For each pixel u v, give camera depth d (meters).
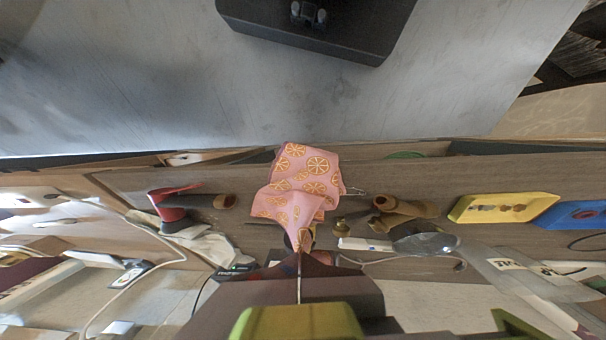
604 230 0.207
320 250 0.139
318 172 0.150
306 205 0.141
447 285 0.382
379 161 0.175
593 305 0.280
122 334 0.297
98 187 0.221
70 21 0.100
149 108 0.135
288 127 0.138
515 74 0.102
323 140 0.144
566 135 0.695
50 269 0.421
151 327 0.330
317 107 0.125
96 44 0.107
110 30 0.101
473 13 0.086
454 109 0.119
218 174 0.186
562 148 0.388
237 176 0.186
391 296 0.364
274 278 0.060
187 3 0.091
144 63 0.112
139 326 0.325
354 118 0.128
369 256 0.312
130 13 0.095
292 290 0.051
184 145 0.158
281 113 0.130
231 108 0.130
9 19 0.101
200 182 0.198
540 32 0.089
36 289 0.377
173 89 0.123
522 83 0.105
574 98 0.741
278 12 0.082
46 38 0.107
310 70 0.108
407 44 0.096
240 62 0.108
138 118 0.142
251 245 0.315
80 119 0.147
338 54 0.098
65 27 0.102
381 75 0.108
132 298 0.395
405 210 0.155
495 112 0.118
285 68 0.109
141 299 0.391
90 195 0.234
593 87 0.708
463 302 0.343
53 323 0.348
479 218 0.200
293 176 0.161
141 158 0.812
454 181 0.168
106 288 0.427
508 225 0.214
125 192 0.223
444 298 0.353
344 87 0.114
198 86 0.120
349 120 0.130
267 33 0.092
